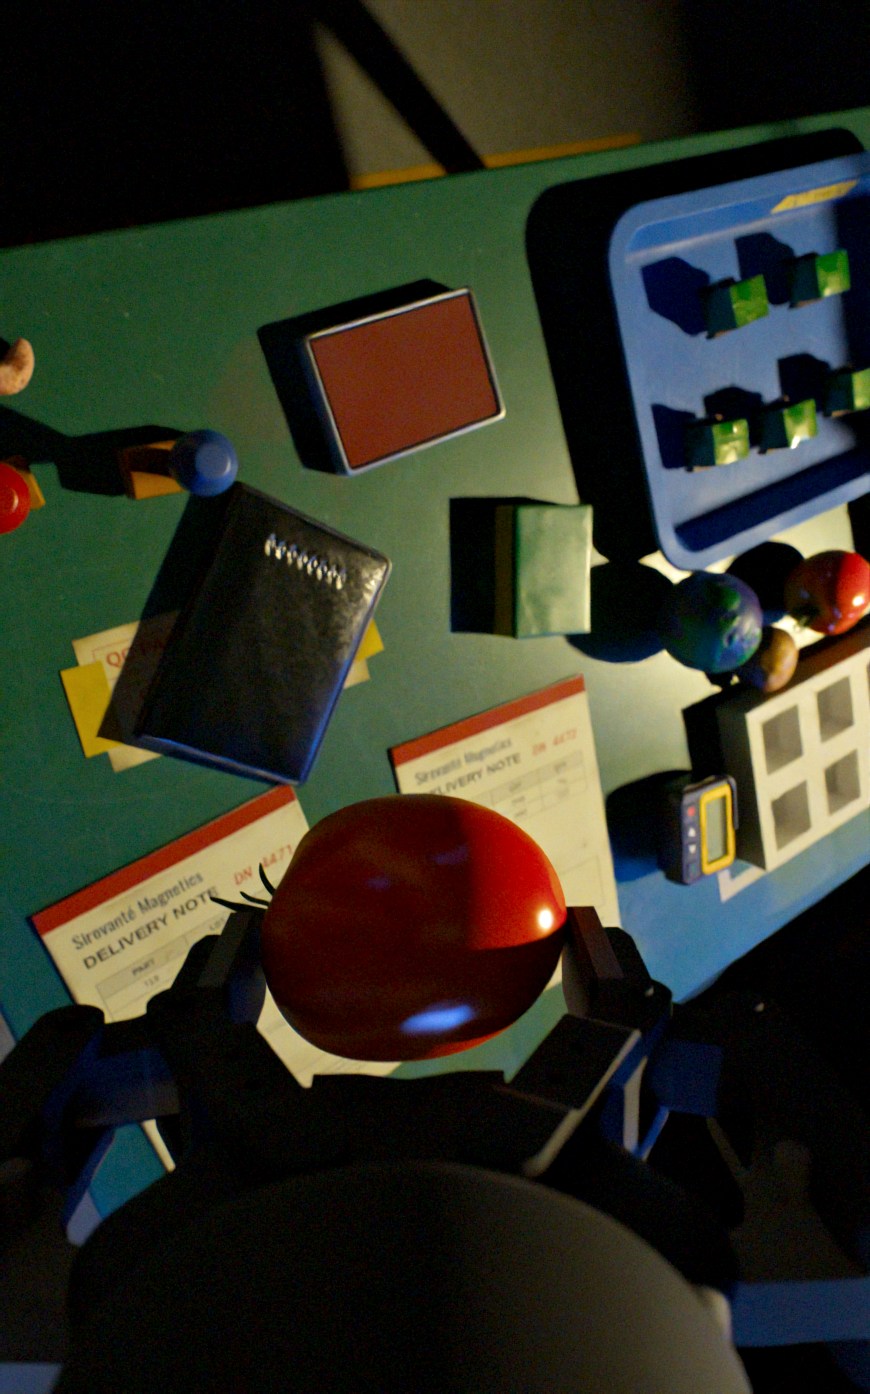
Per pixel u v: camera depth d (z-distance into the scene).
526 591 0.575
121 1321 0.086
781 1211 0.131
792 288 0.663
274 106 1.216
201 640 0.486
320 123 1.251
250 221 0.478
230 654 0.495
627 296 0.572
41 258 0.432
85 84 1.100
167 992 0.175
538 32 1.397
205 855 0.518
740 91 1.616
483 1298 0.078
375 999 0.191
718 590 0.616
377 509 0.541
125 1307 0.088
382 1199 0.088
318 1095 0.134
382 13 1.271
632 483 0.636
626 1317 0.082
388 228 0.517
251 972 0.204
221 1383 0.072
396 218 0.519
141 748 0.492
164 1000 0.175
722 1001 0.172
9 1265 0.123
